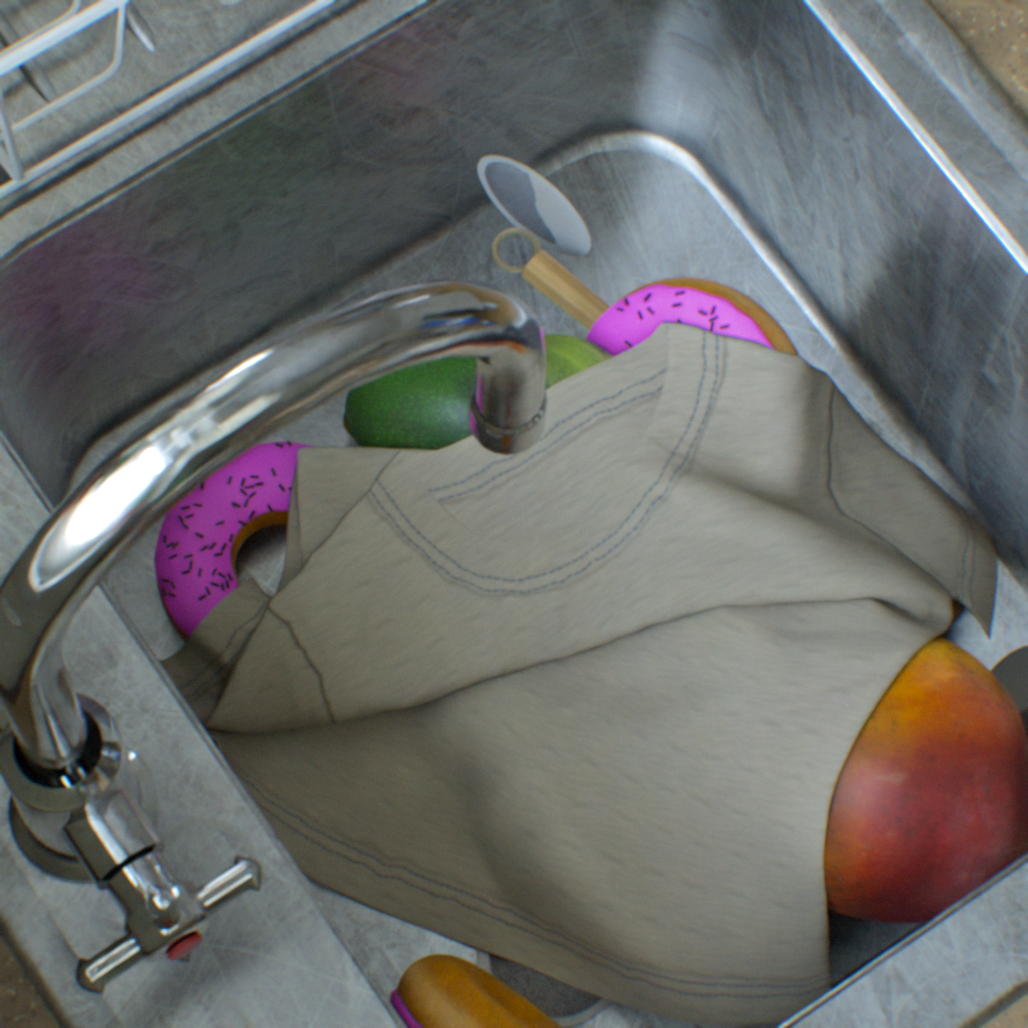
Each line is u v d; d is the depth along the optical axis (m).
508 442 0.976
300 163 1.219
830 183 1.253
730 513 1.188
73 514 0.840
